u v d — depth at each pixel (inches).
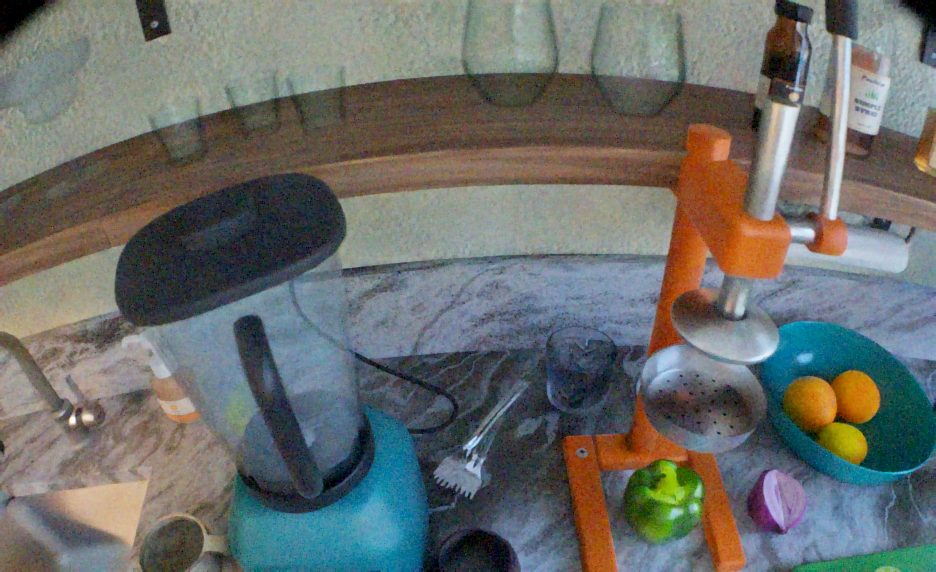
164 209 15.60
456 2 16.76
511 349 33.21
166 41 16.17
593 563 25.36
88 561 36.70
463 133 15.91
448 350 33.08
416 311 30.51
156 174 16.56
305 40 17.67
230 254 12.50
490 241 27.87
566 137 15.61
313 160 15.46
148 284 12.29
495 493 28.35
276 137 16.95
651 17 17.06
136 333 29.46
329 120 17.40
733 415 19.83
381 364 33.02
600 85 18.79
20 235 15.92
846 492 27.68
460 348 32.99
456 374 32.35
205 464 30.04
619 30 17.80
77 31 14.13
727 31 17.13
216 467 29.90
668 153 15.18
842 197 15.74
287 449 14.15
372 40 18.10
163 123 19.82
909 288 28.04
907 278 28.24
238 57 17.79
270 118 18.26
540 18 17.49
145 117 19.29
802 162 15.51
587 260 28.23
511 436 30.02
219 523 28.13
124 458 30.65
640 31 17.75
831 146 12.48
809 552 26.06
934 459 28.62
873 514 26.94
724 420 19.70
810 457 26.04
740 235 13.29
